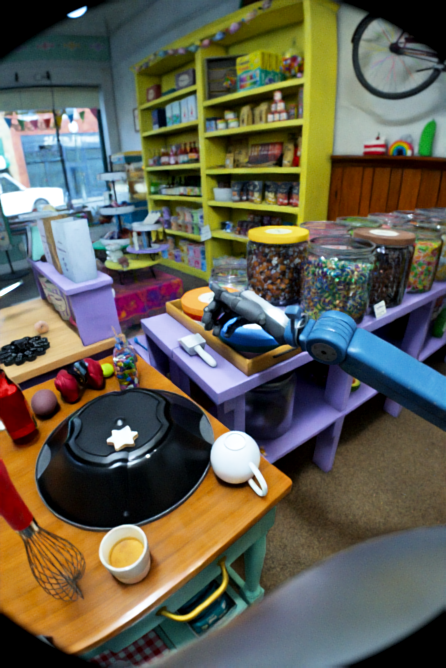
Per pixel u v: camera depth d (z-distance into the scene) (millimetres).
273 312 629
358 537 1116
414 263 1151
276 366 799
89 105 4578
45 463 574
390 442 1524
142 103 3644
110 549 400
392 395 554
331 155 2398
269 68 2317
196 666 70
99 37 4124
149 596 377
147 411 599
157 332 985
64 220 849
